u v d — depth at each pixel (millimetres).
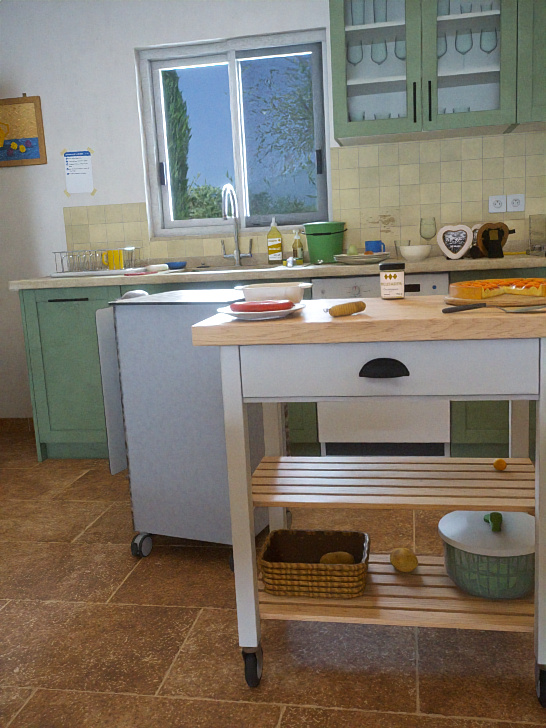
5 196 4008
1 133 3932
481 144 3503
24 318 3487
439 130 3234
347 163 3633
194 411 2272
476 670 1743
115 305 2323
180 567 2371
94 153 3871
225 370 1562
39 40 3814
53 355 3504
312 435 3330
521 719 1566
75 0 3741
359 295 3152
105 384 2447
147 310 2276
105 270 3488
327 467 1865
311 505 1633
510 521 1771
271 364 1540
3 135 3932
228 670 1795
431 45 3158
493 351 1451
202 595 2177
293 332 1496
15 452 3814
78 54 3789
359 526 2620
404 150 3572
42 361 3512
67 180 3924
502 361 1451
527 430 1873
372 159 3608
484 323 1423
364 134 3276
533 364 1441
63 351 3491
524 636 1875
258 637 1684
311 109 3668
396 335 1458
